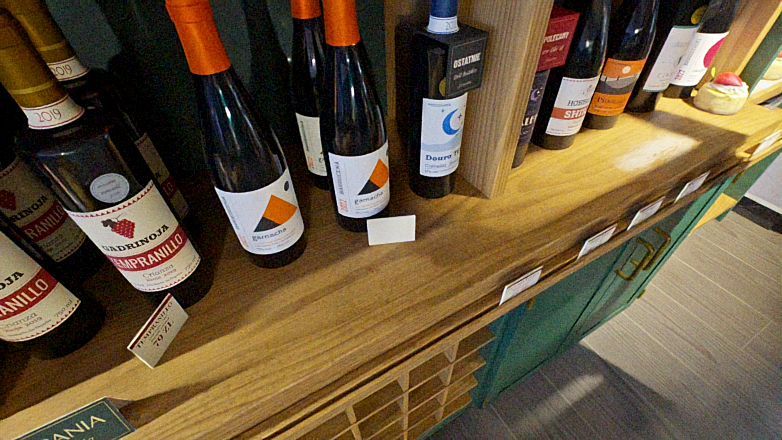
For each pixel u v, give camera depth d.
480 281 0.439
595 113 0.658
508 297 0.464
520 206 0.533
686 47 0.637
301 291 0.434
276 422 0.368
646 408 1.033
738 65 0.718
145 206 0.330
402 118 0.691
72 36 0.433
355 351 0.381
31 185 0.378
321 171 0.541
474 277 0.443
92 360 0.378
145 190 0.327
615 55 0.590
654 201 0.594
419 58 0.412
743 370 1.104
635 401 1.047
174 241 0.369
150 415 0.338
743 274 1.357
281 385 0.355
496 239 0.487
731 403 1.038
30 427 0.333
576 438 0.984
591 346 1.169
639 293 1.109
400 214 0.527
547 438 0.985
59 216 0.409
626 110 0.731
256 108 0.350
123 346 0.389
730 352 1.145
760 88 0.822
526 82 0.425
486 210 0.529
